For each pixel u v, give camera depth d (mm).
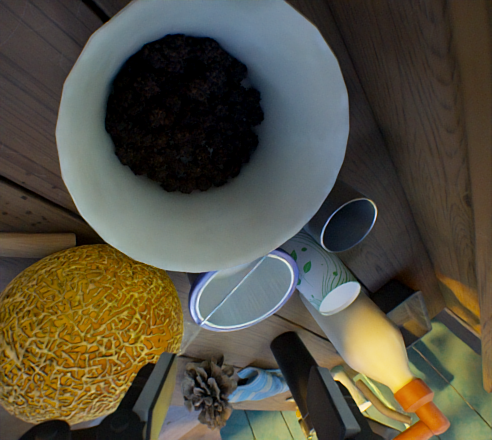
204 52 183
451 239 397
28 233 217
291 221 199
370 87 265
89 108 137
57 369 155
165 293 218
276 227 204
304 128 193
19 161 200
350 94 273
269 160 235
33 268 190
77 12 167
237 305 312
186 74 200
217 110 215
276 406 740
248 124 234
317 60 140
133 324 180
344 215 309
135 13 99
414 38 181
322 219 251
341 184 269
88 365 160
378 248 462
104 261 197
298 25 122
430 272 609
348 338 337
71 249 208
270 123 230
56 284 176
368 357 318
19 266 246
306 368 444
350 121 292
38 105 186
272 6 114
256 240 203
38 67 175
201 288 235
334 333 357
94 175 150
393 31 191
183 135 212
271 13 119
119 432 75
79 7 166
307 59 145
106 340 166
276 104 211
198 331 404
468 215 306
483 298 145
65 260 191
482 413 788
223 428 1120
